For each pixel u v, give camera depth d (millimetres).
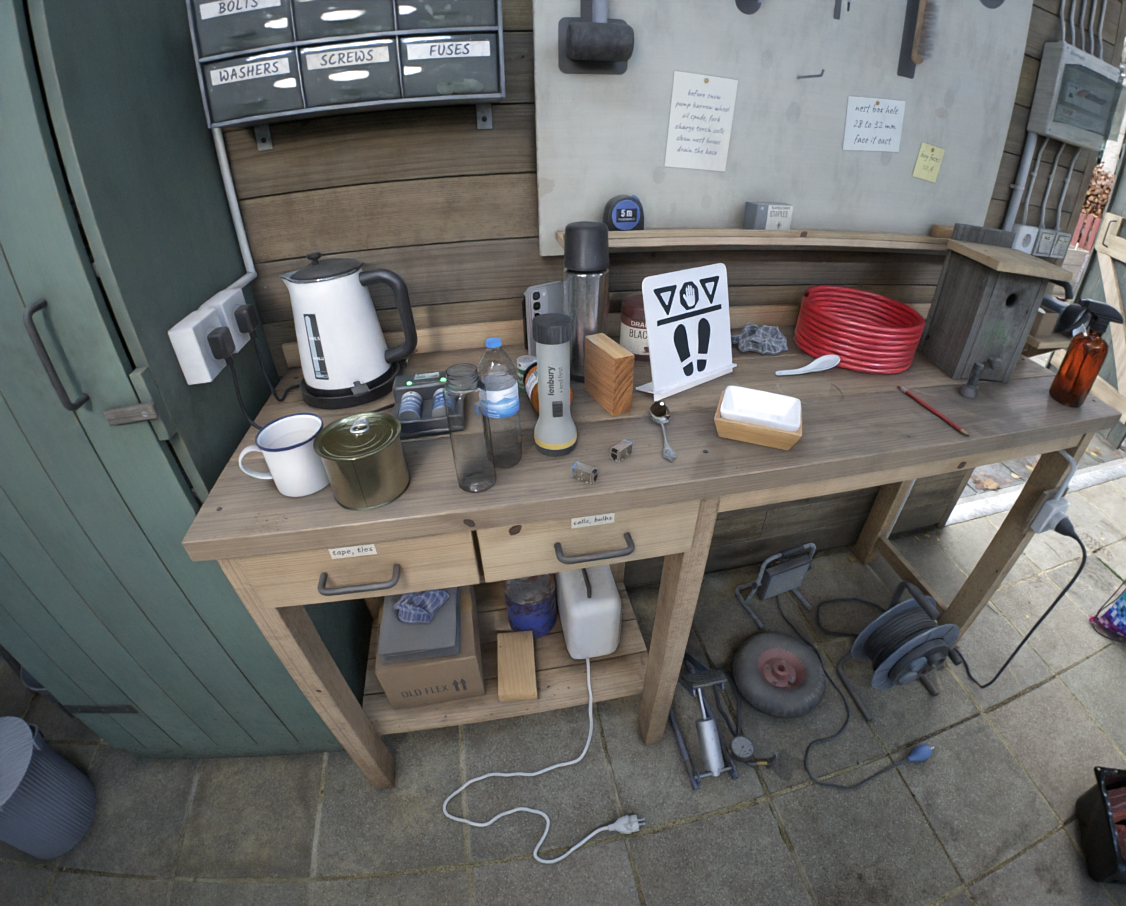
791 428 670
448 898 877
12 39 300
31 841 728
